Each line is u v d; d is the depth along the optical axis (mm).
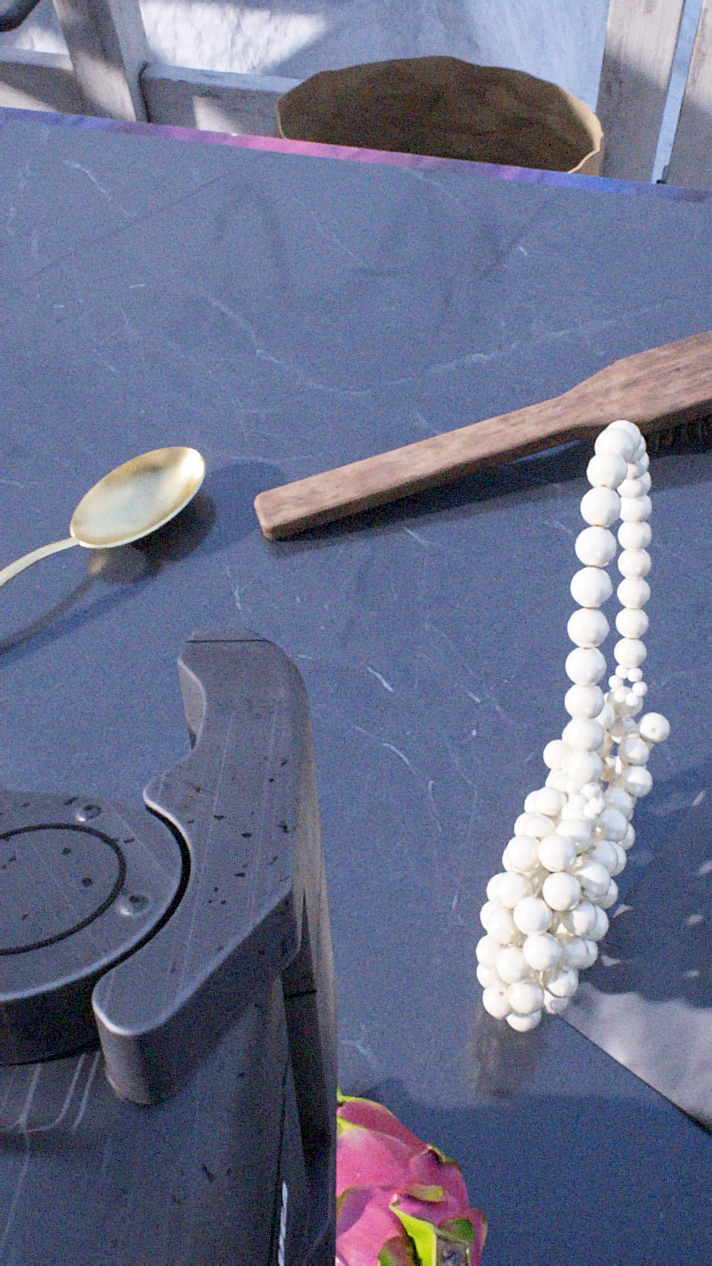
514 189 747
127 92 1586
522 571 574
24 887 145
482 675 541
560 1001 390
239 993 135
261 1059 141
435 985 461
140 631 566
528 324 674
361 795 510
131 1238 115
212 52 1685
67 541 576
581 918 350
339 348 672
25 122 823
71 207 763
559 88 1261
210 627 565
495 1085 438
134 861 148
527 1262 404
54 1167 118
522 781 509
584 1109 431
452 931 473
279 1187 142
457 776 512
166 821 159
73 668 556
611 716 422
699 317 669
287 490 590
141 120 1633
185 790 163
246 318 691
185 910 139
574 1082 437
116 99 1601
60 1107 126
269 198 756
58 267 729
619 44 1332
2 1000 127
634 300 681
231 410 649
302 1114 182
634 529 400
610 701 441
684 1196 413
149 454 608
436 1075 441
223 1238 124
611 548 326
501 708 530
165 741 531
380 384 653
